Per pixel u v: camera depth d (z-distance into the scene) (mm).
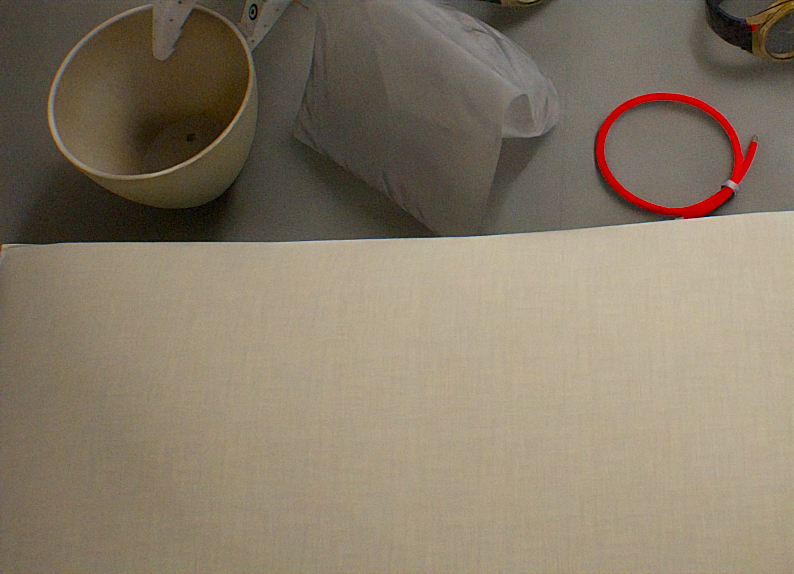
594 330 516
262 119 691
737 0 719
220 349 517
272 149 681
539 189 660
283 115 692
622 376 506
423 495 487
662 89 690
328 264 548
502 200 658
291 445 494
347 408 500
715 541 468
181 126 686
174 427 499
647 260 539
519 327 516
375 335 514
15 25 740
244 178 673
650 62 699
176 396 506
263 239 654
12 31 738
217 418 500
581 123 681
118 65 658
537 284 532
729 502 476
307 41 716
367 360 509
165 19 628
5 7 751
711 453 487
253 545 477
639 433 494
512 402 502
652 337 514
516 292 529
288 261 553
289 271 546
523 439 495
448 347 511
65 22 737
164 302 537
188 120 687
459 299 525
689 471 483
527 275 536
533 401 502
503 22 716
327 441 495
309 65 707
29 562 482
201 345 520
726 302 524
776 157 666
